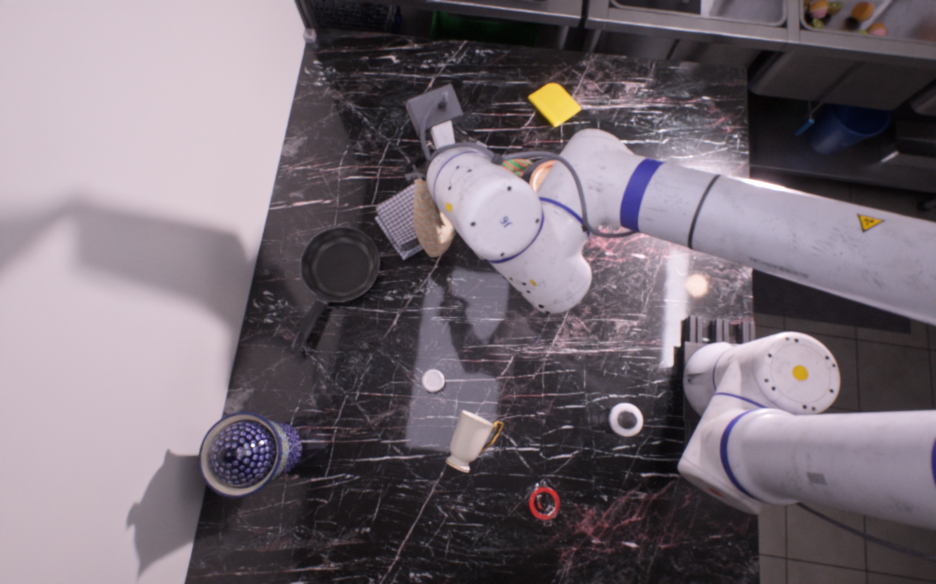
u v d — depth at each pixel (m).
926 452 0.518
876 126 2.000
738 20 1.494
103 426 0.840
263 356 1.282
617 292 1.319
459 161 0.653
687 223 0.623
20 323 0.666
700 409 1.180
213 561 1.167
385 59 1.495
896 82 1.625
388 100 1.461
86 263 0.766
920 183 2.104
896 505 0.563
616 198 0.673
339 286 1.322
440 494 1.200
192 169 1.011
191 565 1.165
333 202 1.384
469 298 1.317
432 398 1.255
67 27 0.687
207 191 1.074
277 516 1.190
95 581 0.862
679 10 1.762
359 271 1.331
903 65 1.496
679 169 0.644
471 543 1.174
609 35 1.612
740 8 1.795
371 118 1.447
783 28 1.486
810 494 0.711
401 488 1.204
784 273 0.583
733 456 0.863
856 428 0.630
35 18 0.639
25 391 0.684
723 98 1.459
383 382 1.265
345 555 1.169
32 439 0.704
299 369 1.273
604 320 1.301
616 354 1.279
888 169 2.120
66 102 0.699
